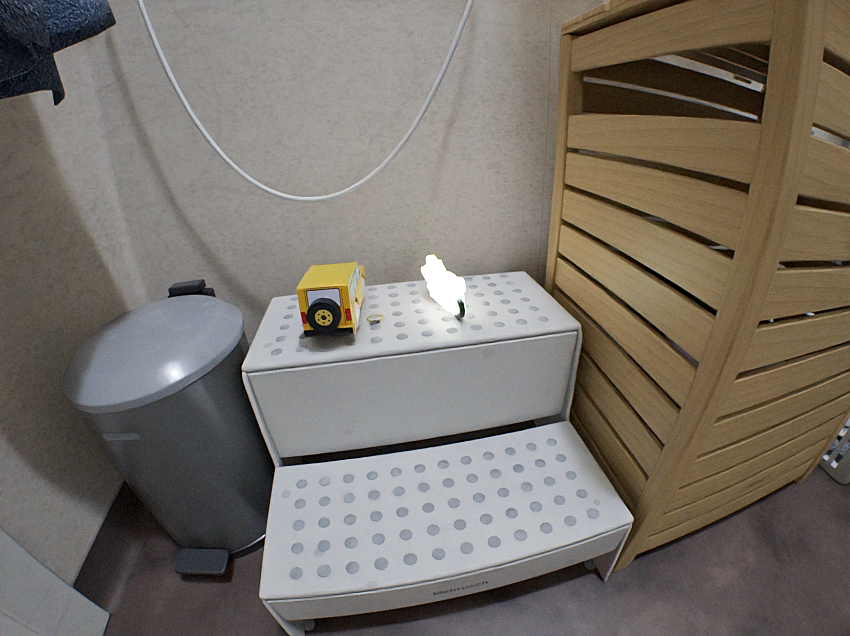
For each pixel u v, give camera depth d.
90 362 0.271
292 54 0.399
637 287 0.327
